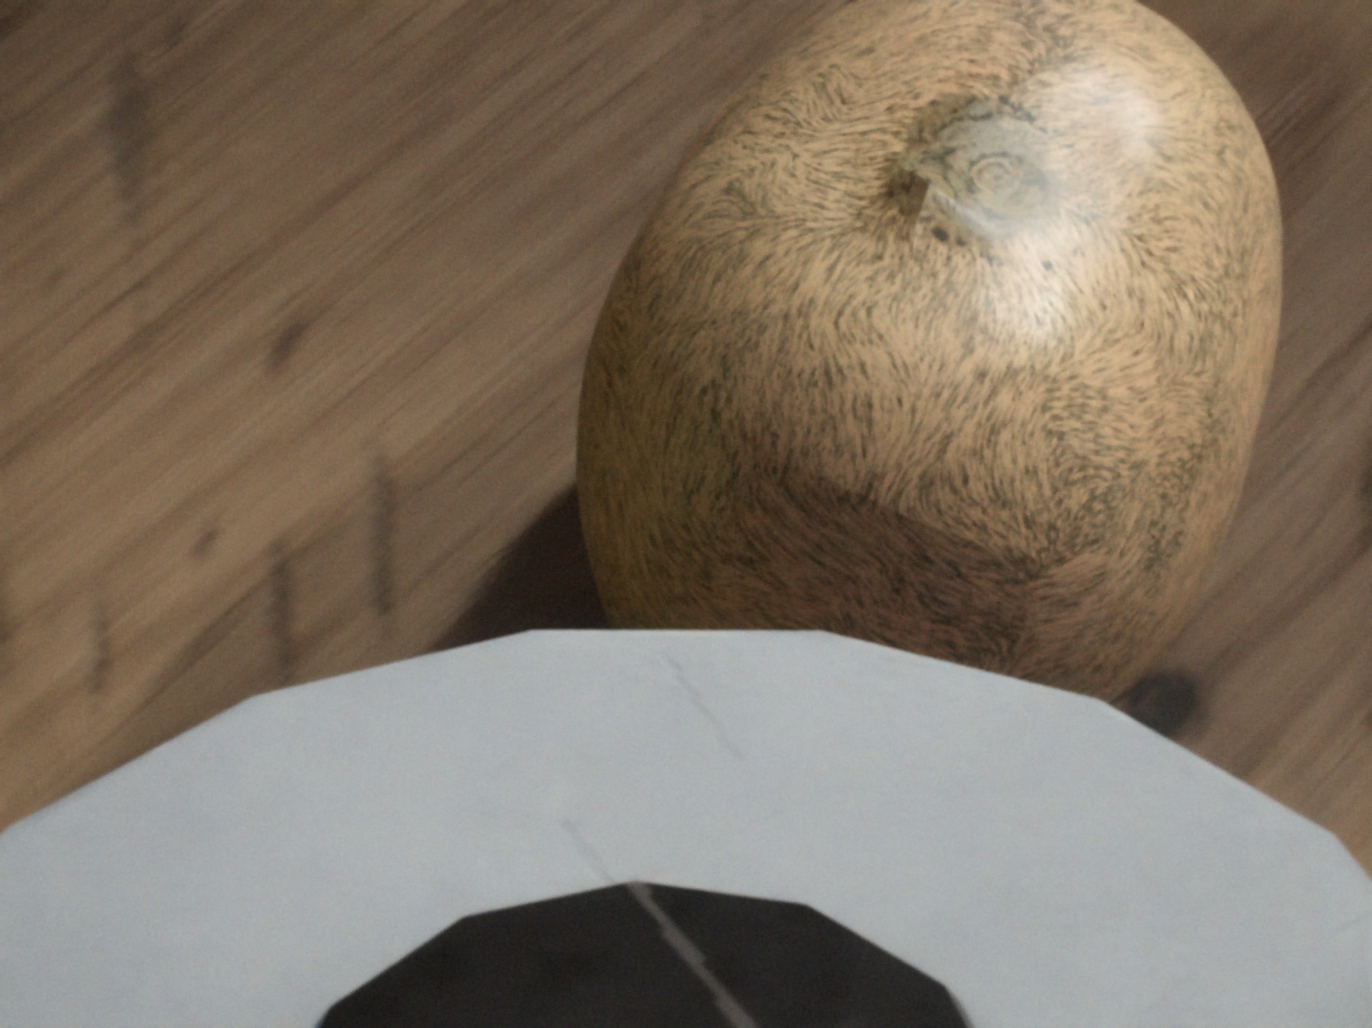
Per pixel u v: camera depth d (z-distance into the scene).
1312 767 0.206
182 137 0.222
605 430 0.176
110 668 0.203
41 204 0.218
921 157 0.166
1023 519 0.164
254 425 0.212
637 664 0.051
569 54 0.227
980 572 0.165
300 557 0.208
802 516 0.164
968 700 0.050
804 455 0.163
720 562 0.169
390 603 0.207
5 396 0.211
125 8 0.226
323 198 0.220
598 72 0.227
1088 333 0.165
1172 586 0.176
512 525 0.210
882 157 0.167
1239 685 0.208
